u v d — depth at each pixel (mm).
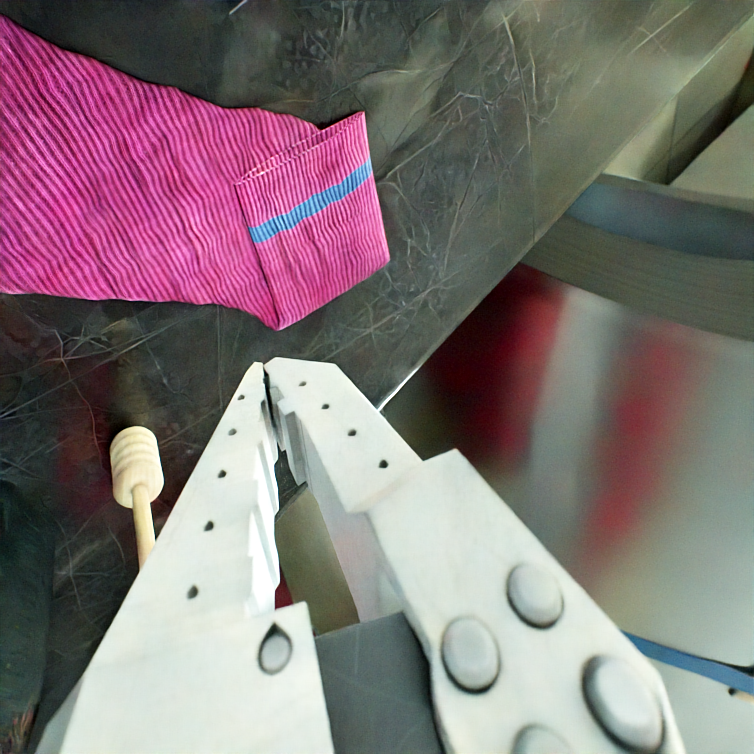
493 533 56
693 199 1145
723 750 840
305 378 101
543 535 736
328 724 50
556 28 235
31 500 204
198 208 181
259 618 55
